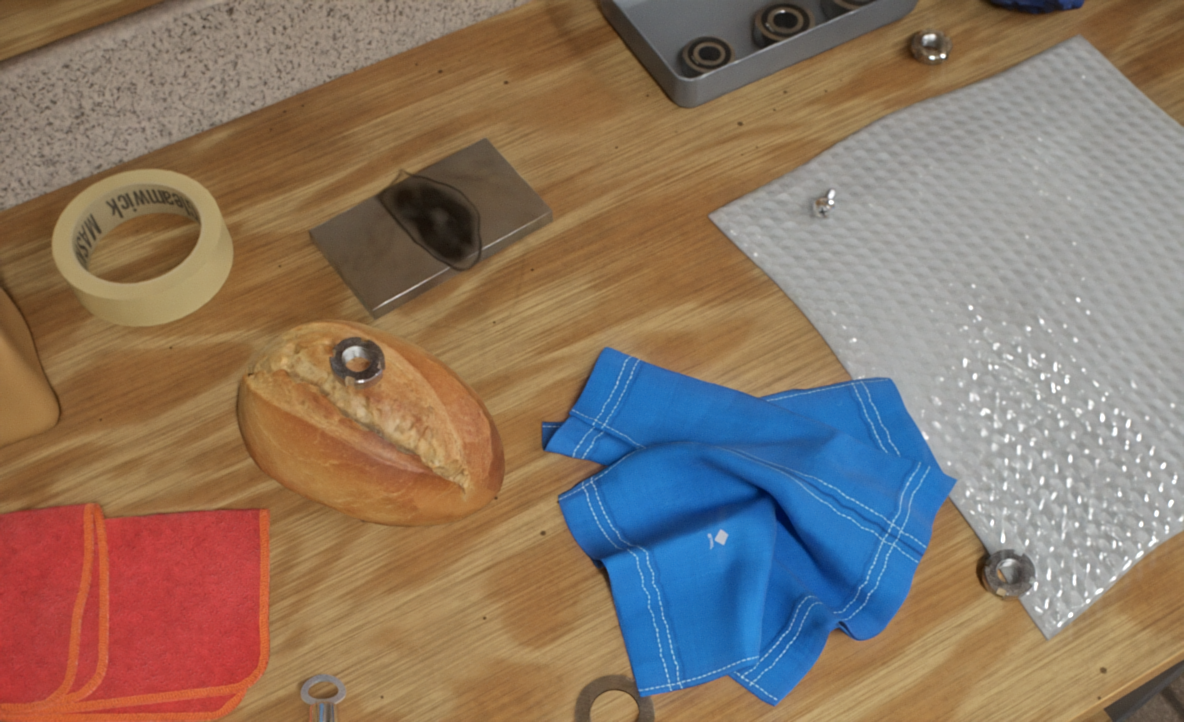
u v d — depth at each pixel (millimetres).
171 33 682
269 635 590
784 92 749
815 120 739
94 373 658
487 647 591
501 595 603
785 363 663
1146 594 605
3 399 605
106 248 694
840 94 749
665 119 739
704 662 578
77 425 644
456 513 598
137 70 690
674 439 632
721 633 577
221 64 715
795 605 579
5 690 569
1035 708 579
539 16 776
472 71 755
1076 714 578
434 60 759
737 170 722
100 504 624
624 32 752
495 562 611
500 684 583
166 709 574
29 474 631
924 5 782
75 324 672
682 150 728
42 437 641
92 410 648
